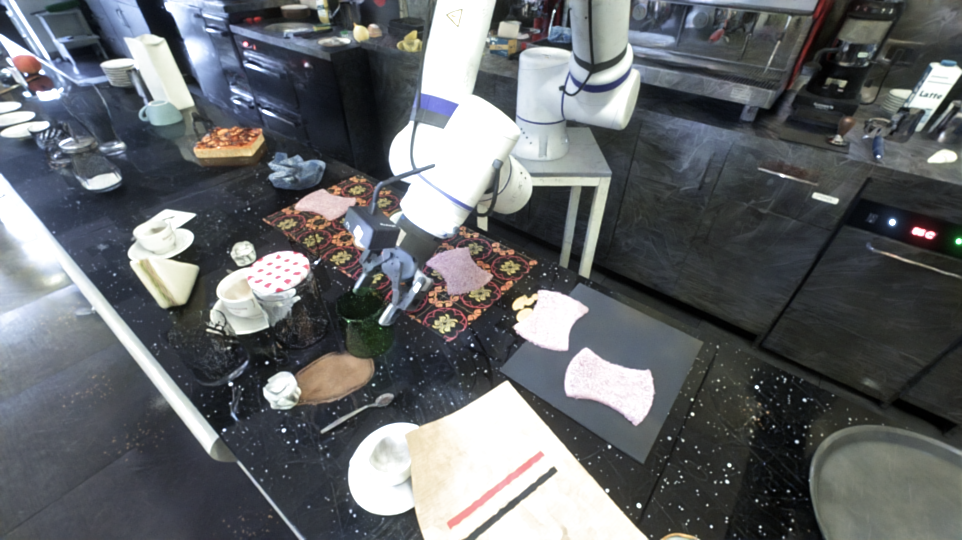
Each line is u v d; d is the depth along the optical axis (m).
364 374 0.661
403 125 2.570
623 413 0.608
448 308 0.773
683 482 0.543
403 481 0.512
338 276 0.838
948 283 1.327
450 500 0.518
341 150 2.761
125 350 1.836
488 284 0.825
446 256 0.872
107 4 4.514
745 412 0.621
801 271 1.574
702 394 0.643
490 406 0.620
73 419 1.589
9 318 1.969
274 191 1.086
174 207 1.022
